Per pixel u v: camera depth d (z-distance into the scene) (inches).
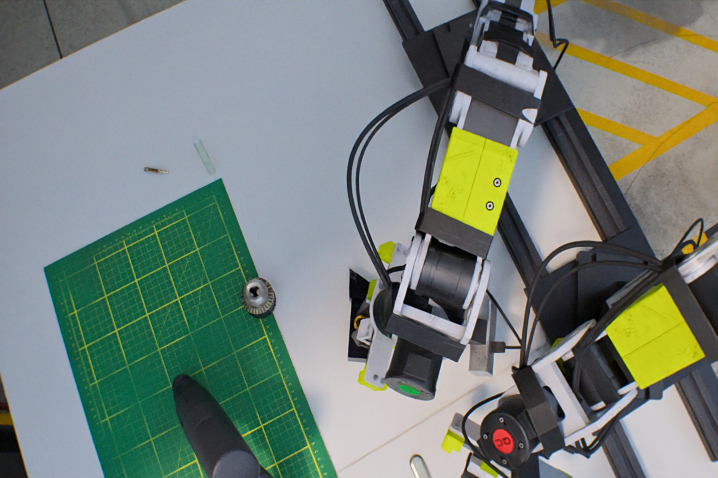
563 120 35.56
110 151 35.58
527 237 33.59
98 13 75.98
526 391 23.00
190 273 33.67
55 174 35.11
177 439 31.32
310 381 32.42
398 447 31.65
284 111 36.53
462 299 22.23
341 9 38.54
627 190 71.39
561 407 24.04
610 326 21.96
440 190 22.16
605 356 22.73
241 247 34.14
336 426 31.85
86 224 34.35
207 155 33.22
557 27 77.10
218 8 38.35
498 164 21.87
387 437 31.77
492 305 29.59
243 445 25.97
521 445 22.57
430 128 36.48
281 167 35.57
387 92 37.04
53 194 34.78
